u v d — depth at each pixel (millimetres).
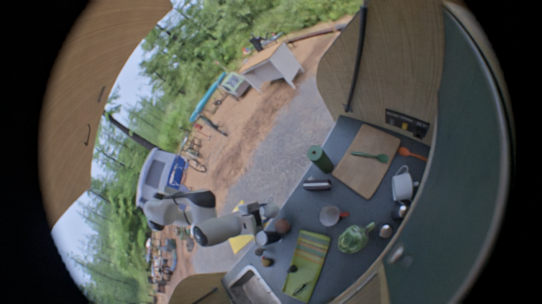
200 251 2356
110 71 249
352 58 329
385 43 201
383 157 454
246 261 645
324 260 434
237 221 396
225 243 2010
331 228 490
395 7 94
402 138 435
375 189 430
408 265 61
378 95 387
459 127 58
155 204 396
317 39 3305
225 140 3703
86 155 249
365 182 469
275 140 2359
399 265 79
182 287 423
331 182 586
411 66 192
